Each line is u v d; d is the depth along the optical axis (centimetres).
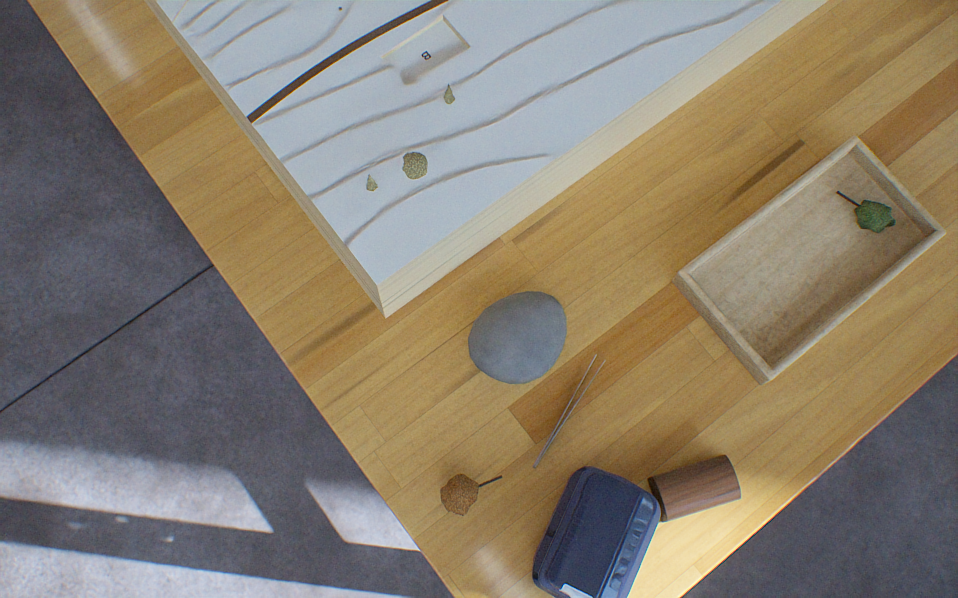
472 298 84.8
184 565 149.3
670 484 77.3
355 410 81.5
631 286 85.4
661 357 83.4
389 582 149.2
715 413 82.0
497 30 82.1
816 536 152.5
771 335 83.4
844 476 155.5
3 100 173.4
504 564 77.9
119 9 93.1
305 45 82.0
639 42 81.7
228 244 85.9
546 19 82.5
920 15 94.8
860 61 93.0
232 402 157.3
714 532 79.0
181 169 88.0
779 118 90.8
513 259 85.9
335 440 155.8
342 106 79.6
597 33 81.9
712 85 91.7
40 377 157.9
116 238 165.6
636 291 85.2
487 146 78.1
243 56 81.6
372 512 152.4
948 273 86.4
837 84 92.1
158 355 159.5
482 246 85.5
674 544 78.6
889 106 91.5
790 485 80.3
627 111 80.0
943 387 160.3
